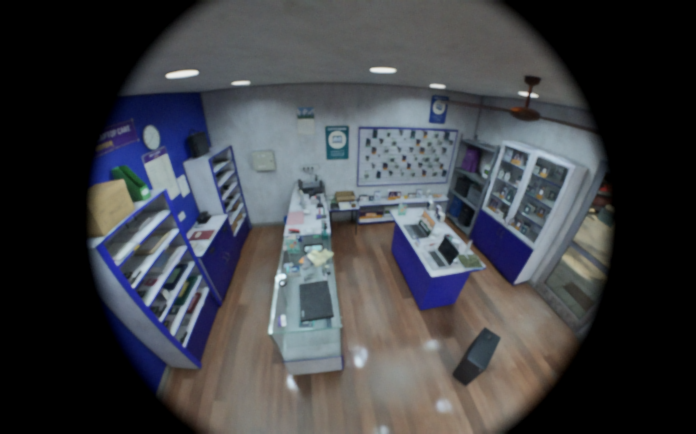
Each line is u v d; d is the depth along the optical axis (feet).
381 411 5.162
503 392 5.206
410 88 10.549
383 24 1.949
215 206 9.155
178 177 7.570
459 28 1.787
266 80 7.547
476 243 11.606
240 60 3.468
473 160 11.931
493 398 5.109
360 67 5.099
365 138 11.622
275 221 13.600
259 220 13.368
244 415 4.820
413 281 8.657
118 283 3.428
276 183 12.254
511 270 9.055
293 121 10.599
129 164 4.936
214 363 6.069
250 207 12.780
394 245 10.819
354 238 12.631
